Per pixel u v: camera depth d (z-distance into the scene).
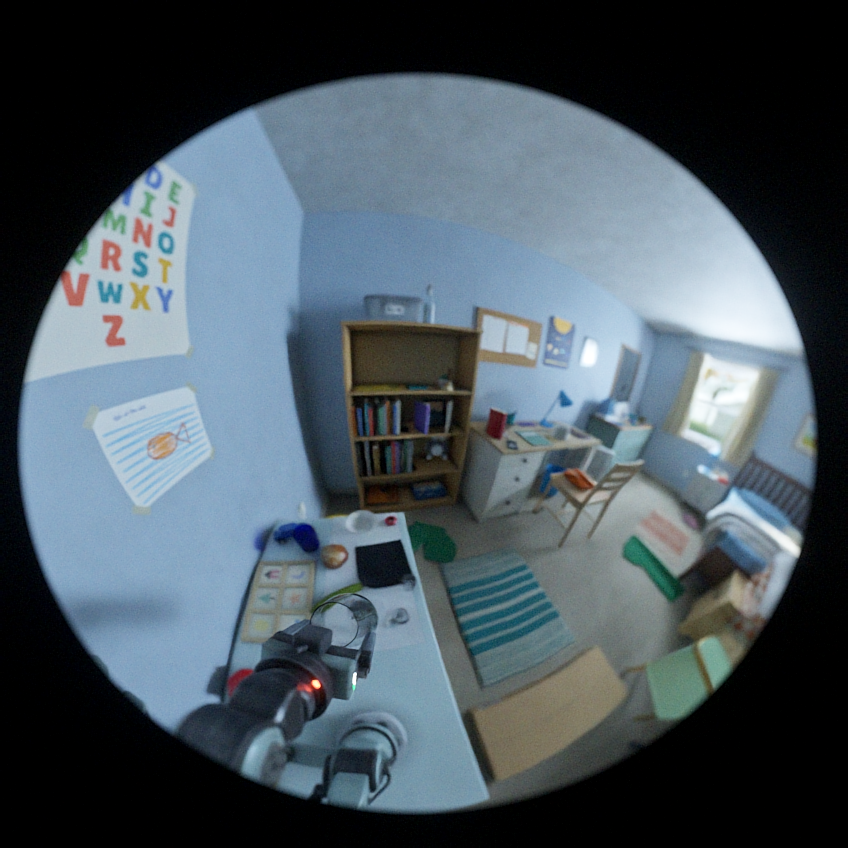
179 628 0.147
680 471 1.566
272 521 0.708
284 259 0.657
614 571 0.919
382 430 1.237
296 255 0.769
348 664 0.087
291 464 1.001
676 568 0.730
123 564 0.103
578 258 0.927
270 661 0.064
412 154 0.309
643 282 0.816
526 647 0.615
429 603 0.909
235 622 0.308
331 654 0.096
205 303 0.306
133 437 0.173
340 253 0.865
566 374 1.653
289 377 0.989
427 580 1.051
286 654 0.071
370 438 1.223
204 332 0.336
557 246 0.873
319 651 0.090
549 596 0.875
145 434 0.201
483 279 1.114
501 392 1.604
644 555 0.945
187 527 0.282
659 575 0.741
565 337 1.452
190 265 0.205
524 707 0.307
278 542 0.599
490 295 1.184
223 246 0.274
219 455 0.444
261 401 0.703
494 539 1.349
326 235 0.775
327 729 0.129
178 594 0.190
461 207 0.687
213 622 0.240
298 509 1.014
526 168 0.301
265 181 0.249
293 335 0.984
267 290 0.603
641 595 0.679
